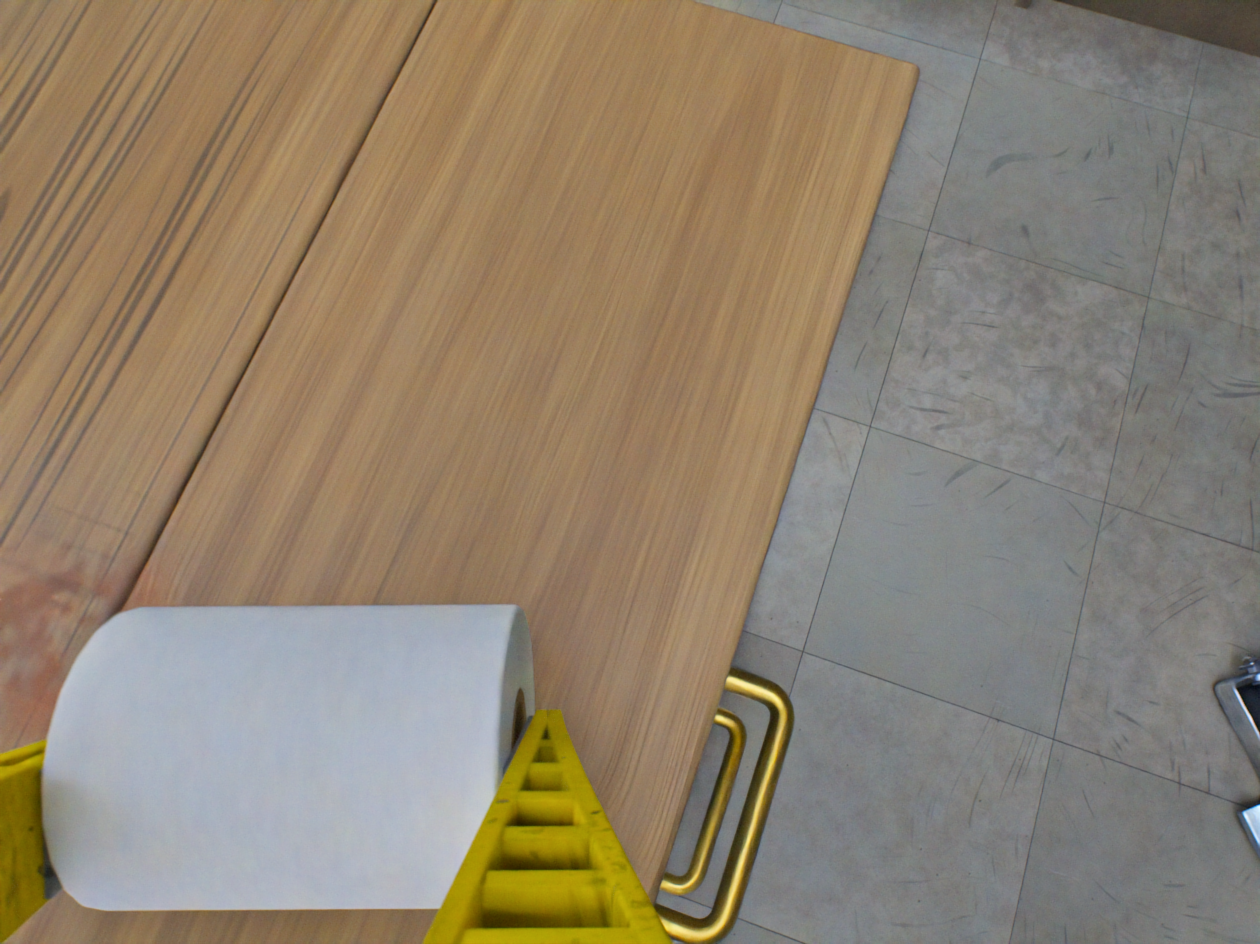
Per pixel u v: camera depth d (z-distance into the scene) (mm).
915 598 1183
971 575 1192
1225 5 1370
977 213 1346
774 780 362
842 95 301
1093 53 1429
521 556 256
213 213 287
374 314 277
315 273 281
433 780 120
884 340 1287
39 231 285
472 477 263
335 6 310
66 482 262
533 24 308
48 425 267
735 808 1108
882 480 1228
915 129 1388
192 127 296
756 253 284
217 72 302
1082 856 1095
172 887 125
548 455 265
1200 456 1240
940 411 1257
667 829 236
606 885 84
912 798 1113
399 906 131
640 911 78
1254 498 1223
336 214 287
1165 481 1229
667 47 306
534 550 257
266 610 140
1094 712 1143
